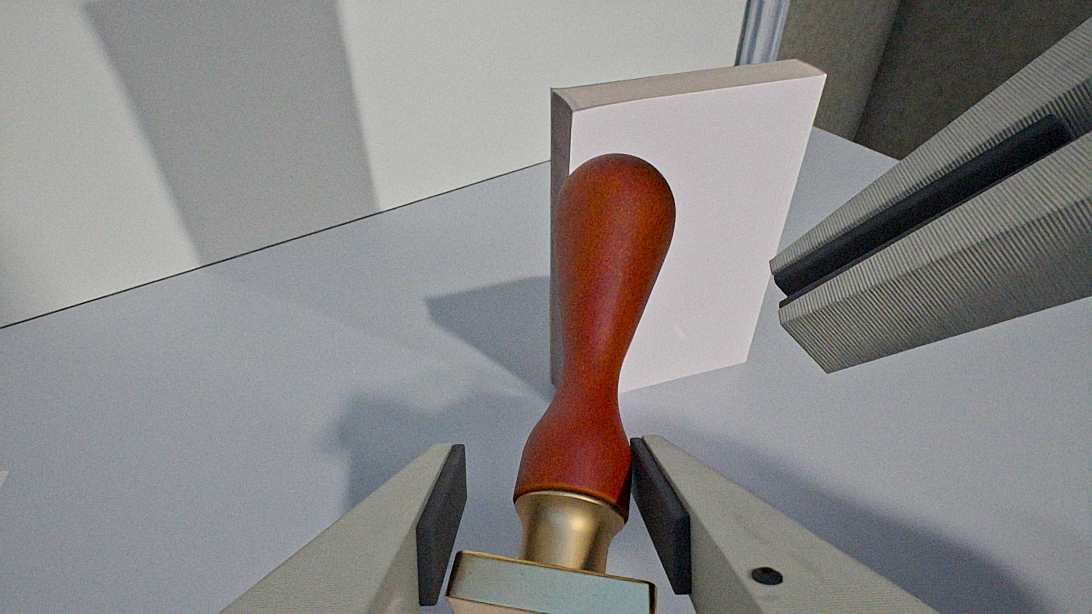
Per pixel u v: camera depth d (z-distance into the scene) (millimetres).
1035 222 56
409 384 399
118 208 442
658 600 238
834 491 339
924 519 326
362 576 56
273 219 509
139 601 293
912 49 1023
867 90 1097
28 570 305
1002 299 63
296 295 469
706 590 65
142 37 399
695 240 334
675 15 635
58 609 291
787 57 918
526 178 611
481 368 410
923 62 1016
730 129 297
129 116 417
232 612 51
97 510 330
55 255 435
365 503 75
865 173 619
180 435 368
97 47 389
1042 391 396
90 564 307
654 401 388
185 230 475
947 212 66
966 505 333
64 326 442
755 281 369
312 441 364
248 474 347
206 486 341
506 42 544
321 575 57
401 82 509
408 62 504
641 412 381
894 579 302
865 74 1066
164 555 310
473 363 414
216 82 435
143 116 421
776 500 334
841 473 348
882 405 386
